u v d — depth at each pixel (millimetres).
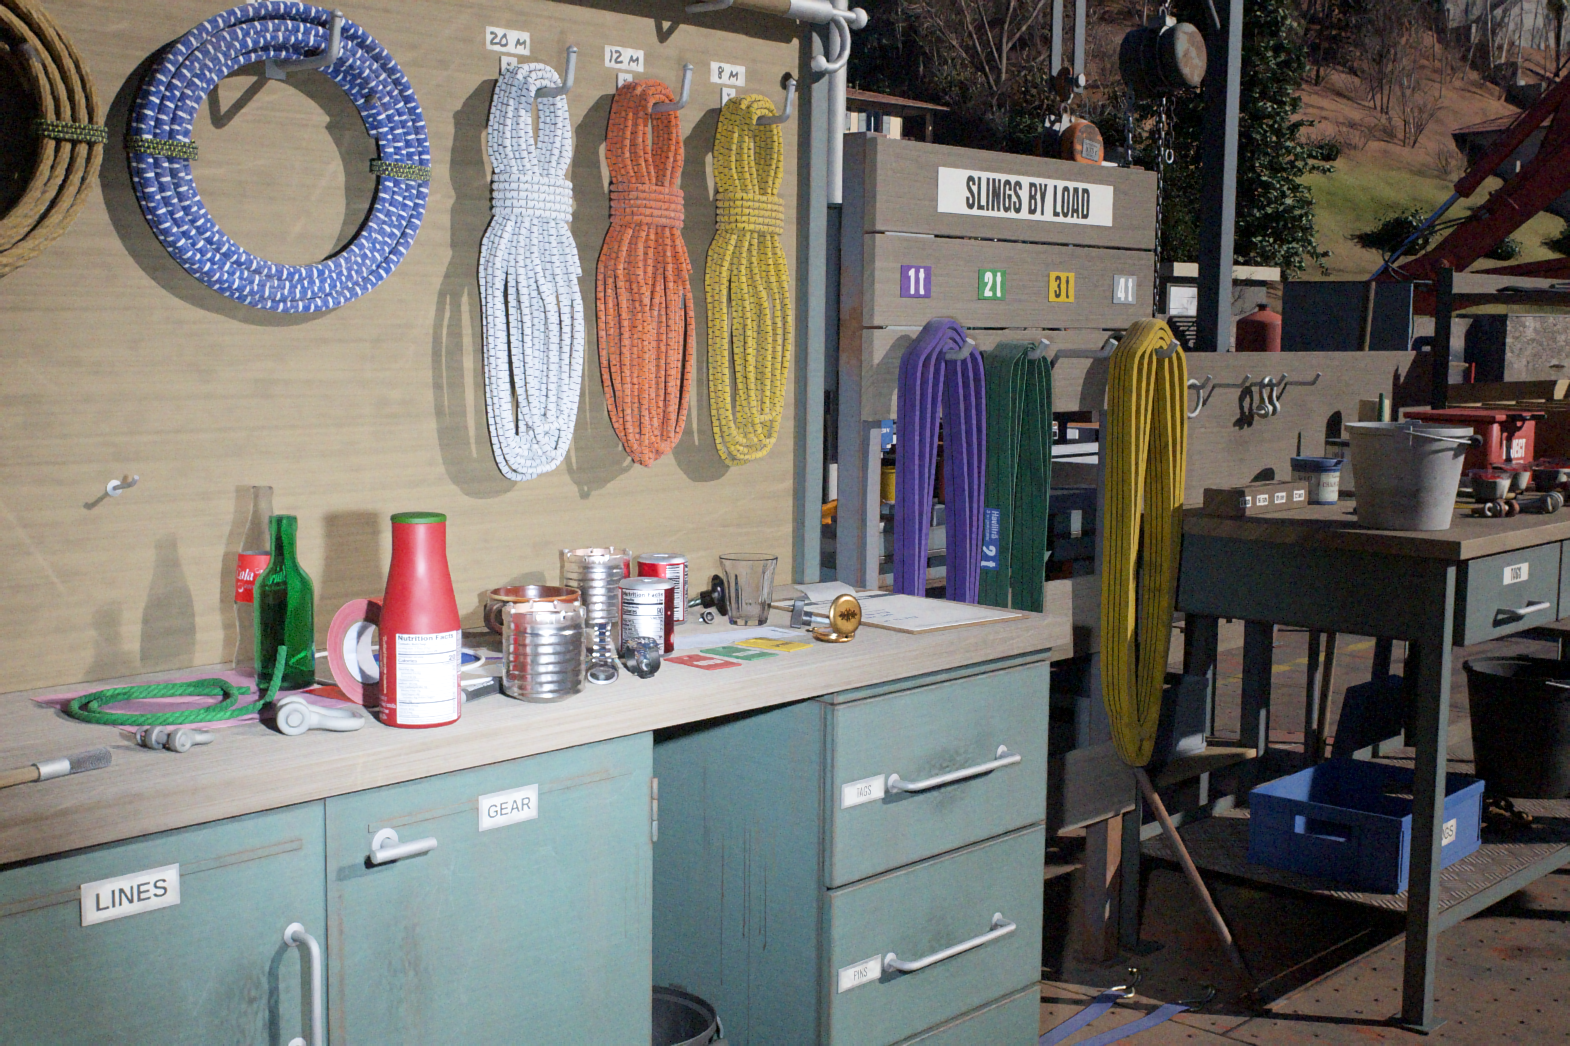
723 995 2443
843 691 2282
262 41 2076
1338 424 4167
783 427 2835
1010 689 2544
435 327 2345
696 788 2448
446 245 2346
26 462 1972
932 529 3245
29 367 1966
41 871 1543
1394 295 9923
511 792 1905
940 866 2461
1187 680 4252
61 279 1983
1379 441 3276
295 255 2189
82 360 2008
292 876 1723
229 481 2151
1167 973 3540
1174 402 3390
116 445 2045
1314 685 4323
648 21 2563
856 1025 2359
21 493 1971
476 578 2427
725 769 2409
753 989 2405
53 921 1554
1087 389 3320
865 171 2861
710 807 2433
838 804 2295
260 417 2173
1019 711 2564
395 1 2260
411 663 1821
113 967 1598
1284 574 3432
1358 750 4400
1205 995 3401
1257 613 3475
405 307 2309
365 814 1777
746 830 2391
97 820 1552
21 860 1530
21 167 1941
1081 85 3861
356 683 1942
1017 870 2594
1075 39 3845
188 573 2123
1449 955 3664
